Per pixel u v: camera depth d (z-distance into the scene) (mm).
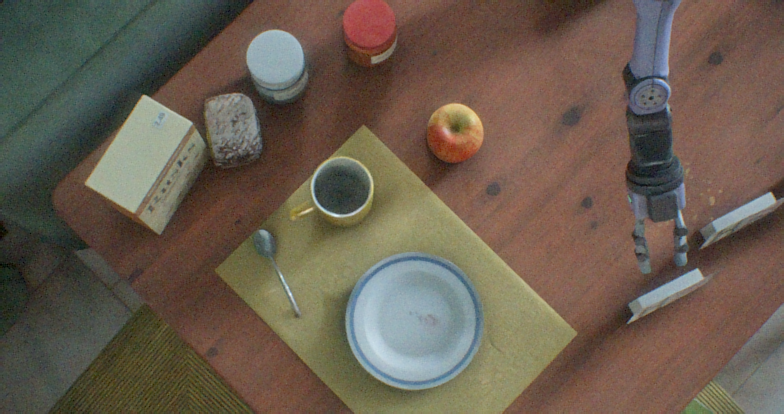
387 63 1677
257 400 1595
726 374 2352
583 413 1595
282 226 1633
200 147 1580
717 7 1695
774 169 1655
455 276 1608
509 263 1629
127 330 1912
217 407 1887
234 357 1604
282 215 1636
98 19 1641
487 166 1653
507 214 1641
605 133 1662
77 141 1786
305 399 1595
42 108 1638
